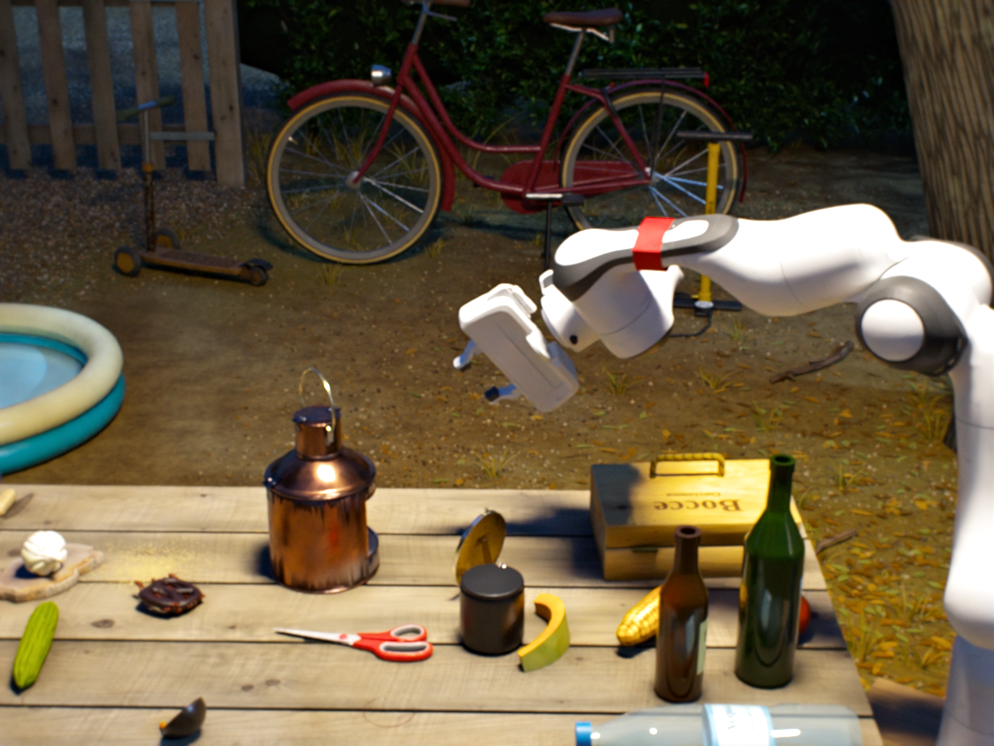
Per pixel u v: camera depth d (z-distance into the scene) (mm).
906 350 1540
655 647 1888
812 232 1634
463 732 1715
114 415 4234
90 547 2079
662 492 2081
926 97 3584
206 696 1781
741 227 1700
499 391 2023
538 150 5350
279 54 6971
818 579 2033
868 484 3895
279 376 4569
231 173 6535
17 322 4604
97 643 1886
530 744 1695
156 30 10247
